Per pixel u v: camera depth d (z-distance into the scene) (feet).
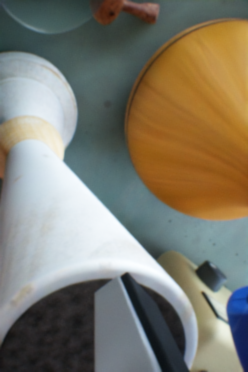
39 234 1.054
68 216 1.098
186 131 1.681
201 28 1.766
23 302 0.925
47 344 0.959
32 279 0.931
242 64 1.676
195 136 1.669
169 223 2.191
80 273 0.928
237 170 1.592
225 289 2.252
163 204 2.155
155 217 2.168
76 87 1.919
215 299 2.022
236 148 1.599
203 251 2.272
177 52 1.733
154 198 2.137
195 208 1.825
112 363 0.400
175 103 1.695
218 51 1.695
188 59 1.706
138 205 2.133
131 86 1.959
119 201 2.110
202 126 1.658
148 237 2.193
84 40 1.867
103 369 0.401
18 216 1.168
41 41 1.839
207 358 1.874
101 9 1.758
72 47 1.867
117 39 1.890
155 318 0.438
